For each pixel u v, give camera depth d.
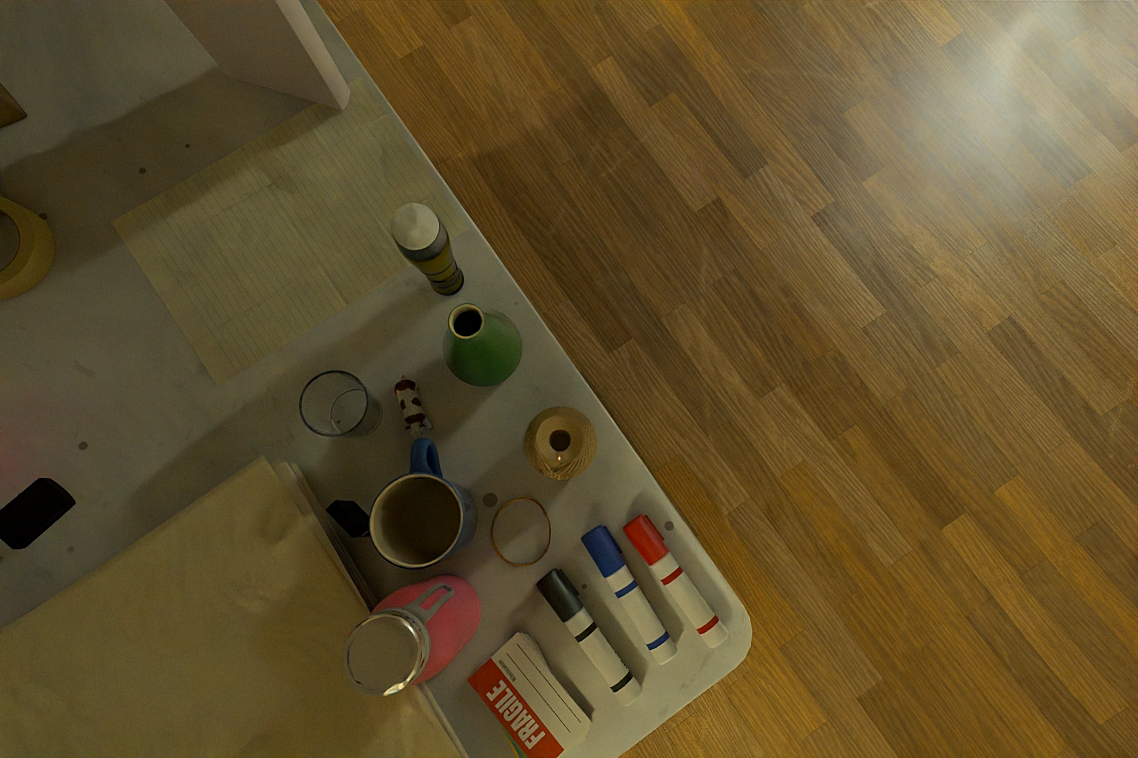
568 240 1.558
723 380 1.503
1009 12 1.645
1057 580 1.433
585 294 1.537
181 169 0.792
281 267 0.773
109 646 0.673
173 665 0.669
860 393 1.498
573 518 0.726
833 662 1.406
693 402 1.495
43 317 0.764
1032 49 1.630
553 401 0.747
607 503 0.729
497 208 1.571
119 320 0.763
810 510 1.456
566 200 1.574
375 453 0.738
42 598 0.716
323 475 0.735
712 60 1.631
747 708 1.392
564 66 1.629
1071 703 1.395
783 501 1.459
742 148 1.594
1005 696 1.396
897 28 1.642
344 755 0.655
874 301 1.532
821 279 1.541
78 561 0.721
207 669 0.668
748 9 1.652
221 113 0.804
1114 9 1.641
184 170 0.792
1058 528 1.450
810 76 1.623
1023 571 1.436
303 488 0.717
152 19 0.822
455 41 1.640
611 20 1.648
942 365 1.507
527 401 0.747
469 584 0.705
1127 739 1.387
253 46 0.731
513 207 1.572
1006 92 1.613
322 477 0.734
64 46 0.816
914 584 1.431
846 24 1.644
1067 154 1.587
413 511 0.720
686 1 1.656
